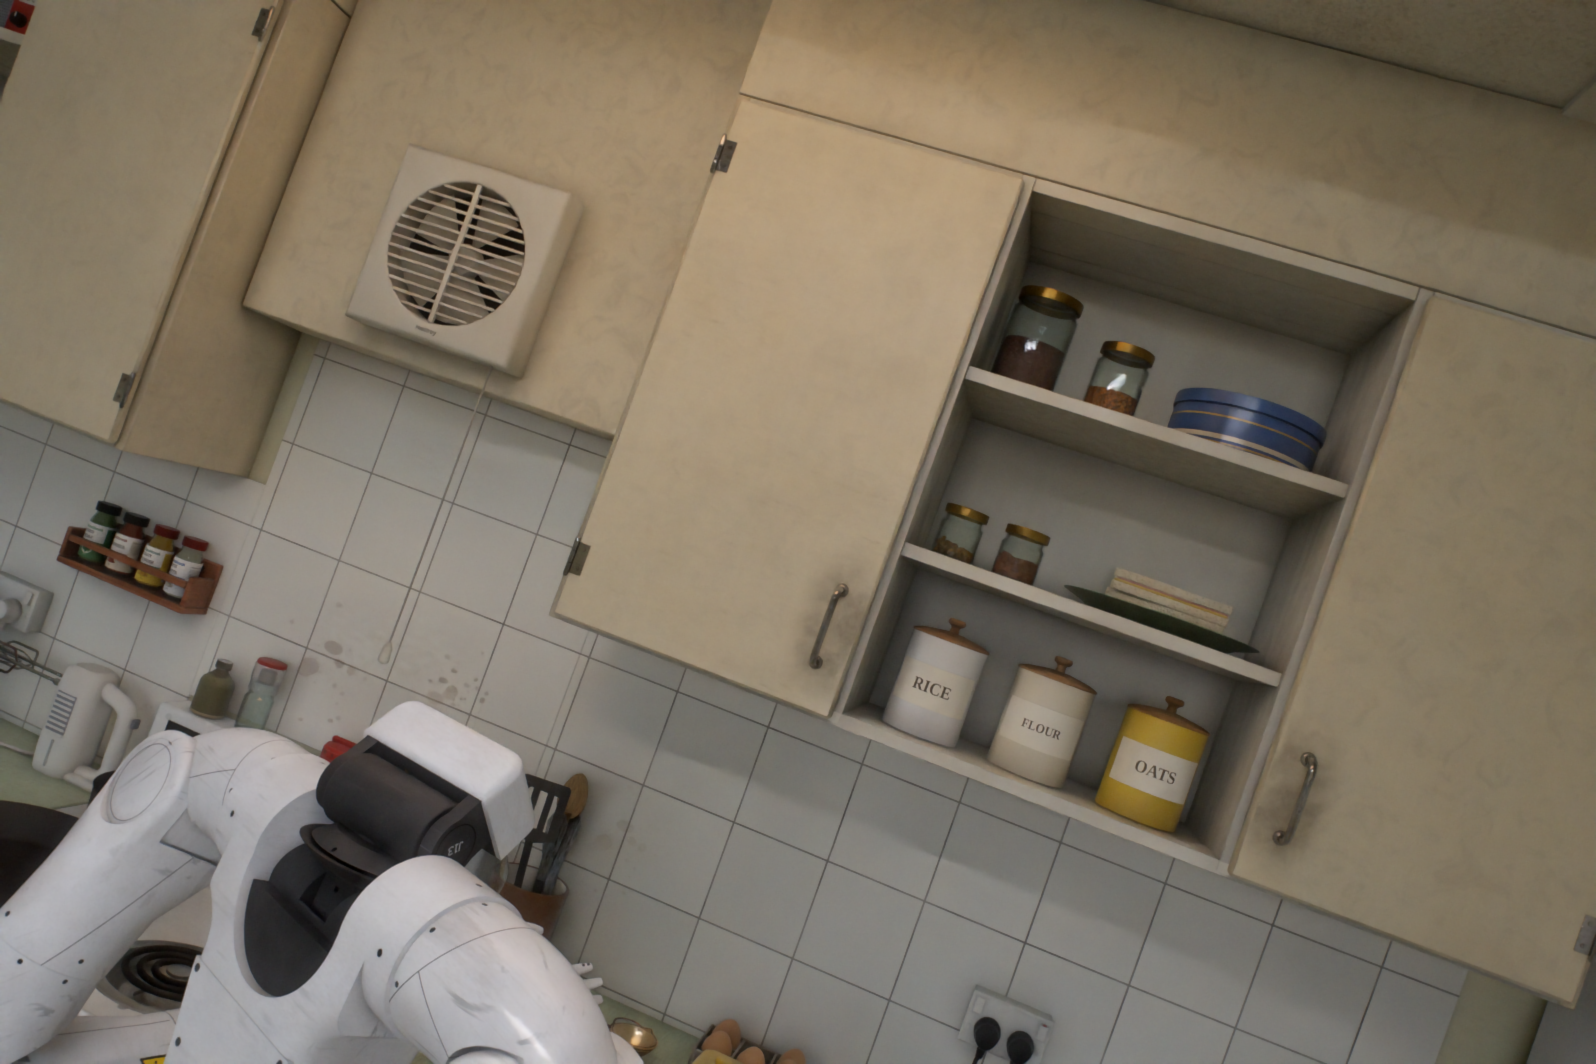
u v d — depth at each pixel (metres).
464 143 1.787
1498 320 1.379
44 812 1.592
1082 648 1.726
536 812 1.850
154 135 1.720
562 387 1.728
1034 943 1.704
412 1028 0.705
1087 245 1.630
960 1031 1.676
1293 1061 1.631
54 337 1.721
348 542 1.944
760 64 1.587
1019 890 1.714
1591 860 1.315
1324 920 1.639
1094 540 1.735
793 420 1.517
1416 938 1.340
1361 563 1.384
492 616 1.890
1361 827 1.360
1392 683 1.367
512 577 1.889
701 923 1.791
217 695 1.896
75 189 1.736
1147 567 1.719
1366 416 1.460
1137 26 1.503
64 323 1.720
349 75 1.831
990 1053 1.702
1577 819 1.321
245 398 1.918
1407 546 1.376
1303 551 1.545
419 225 1.781
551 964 0.708
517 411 1.911
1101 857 1.698
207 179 1.699
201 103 1.710
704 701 1.818
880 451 1.494
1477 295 1.406
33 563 2.046
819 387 1.514
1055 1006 1.692
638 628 1.530
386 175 1.805
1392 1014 1.614
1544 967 1.314
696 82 1.730
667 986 1.792
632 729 1.834
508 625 1.884
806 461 1.509
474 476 1.915
